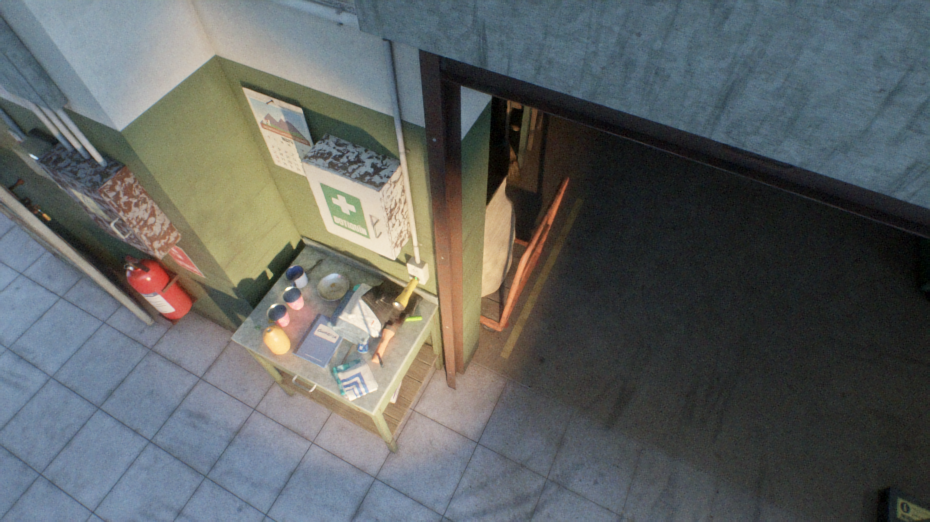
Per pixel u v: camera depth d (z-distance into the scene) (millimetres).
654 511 2525
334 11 1208
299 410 2816
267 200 2151
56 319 3133
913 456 2657
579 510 2531
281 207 2258
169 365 2964
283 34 1408
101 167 1632
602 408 2814
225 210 1945
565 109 1061
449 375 2723
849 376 2905
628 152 3904
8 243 3459
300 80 1531
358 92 1451
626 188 3702
